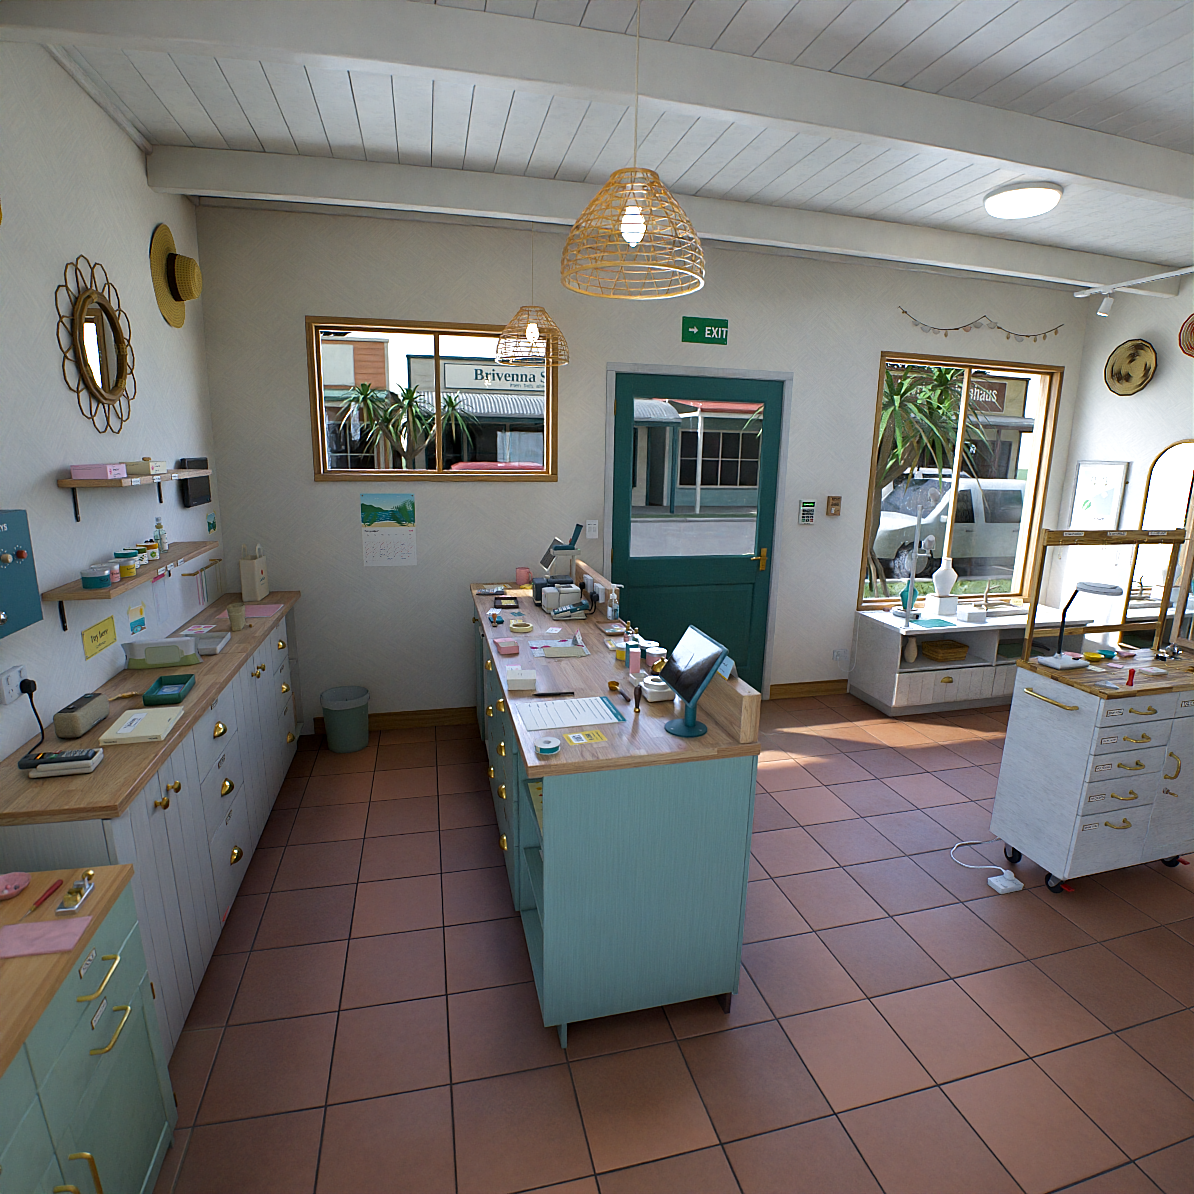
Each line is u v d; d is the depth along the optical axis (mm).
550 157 2859
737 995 2137
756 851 2935
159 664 2434
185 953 1902
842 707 4631
